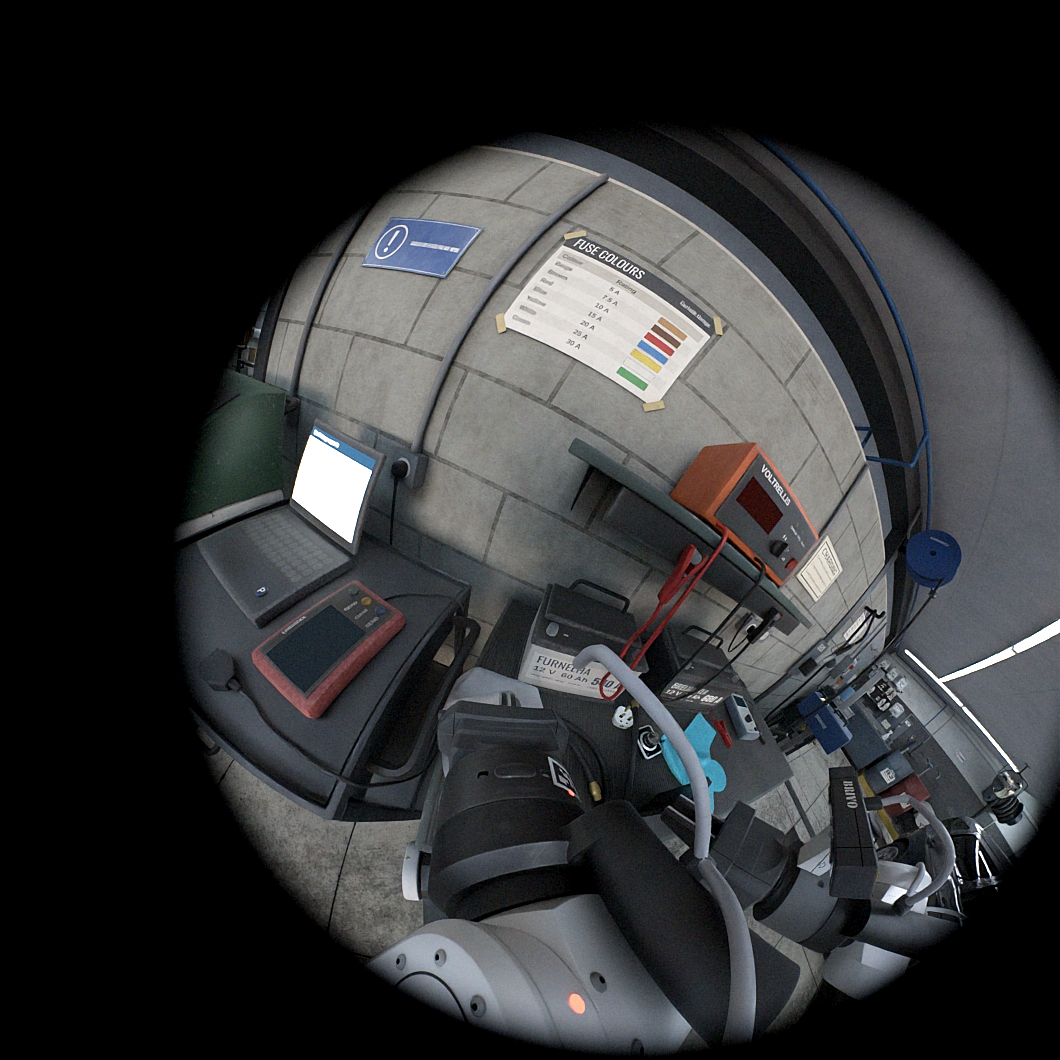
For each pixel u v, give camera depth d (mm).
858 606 1038
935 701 1691
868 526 685
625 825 57
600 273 181
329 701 85
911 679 2329
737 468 277
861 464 511
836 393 369
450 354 207
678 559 309
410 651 222
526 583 563
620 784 311
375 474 191
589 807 248
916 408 323
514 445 373
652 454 444
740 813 138
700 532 282
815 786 1536
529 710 165
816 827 1000
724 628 822
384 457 191
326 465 132
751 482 286
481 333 211
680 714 562
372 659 167
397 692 169
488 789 60
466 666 702
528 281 164
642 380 344
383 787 173
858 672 2021
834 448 473
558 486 446
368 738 102
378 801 143
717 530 340
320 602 120
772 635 939
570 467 428
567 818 62
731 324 274
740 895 61
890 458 550
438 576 357
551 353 280
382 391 191
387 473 302
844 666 1530
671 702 541
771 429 435
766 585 362
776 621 414
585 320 247
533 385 312
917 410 325
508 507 445
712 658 588
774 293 344
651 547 291
